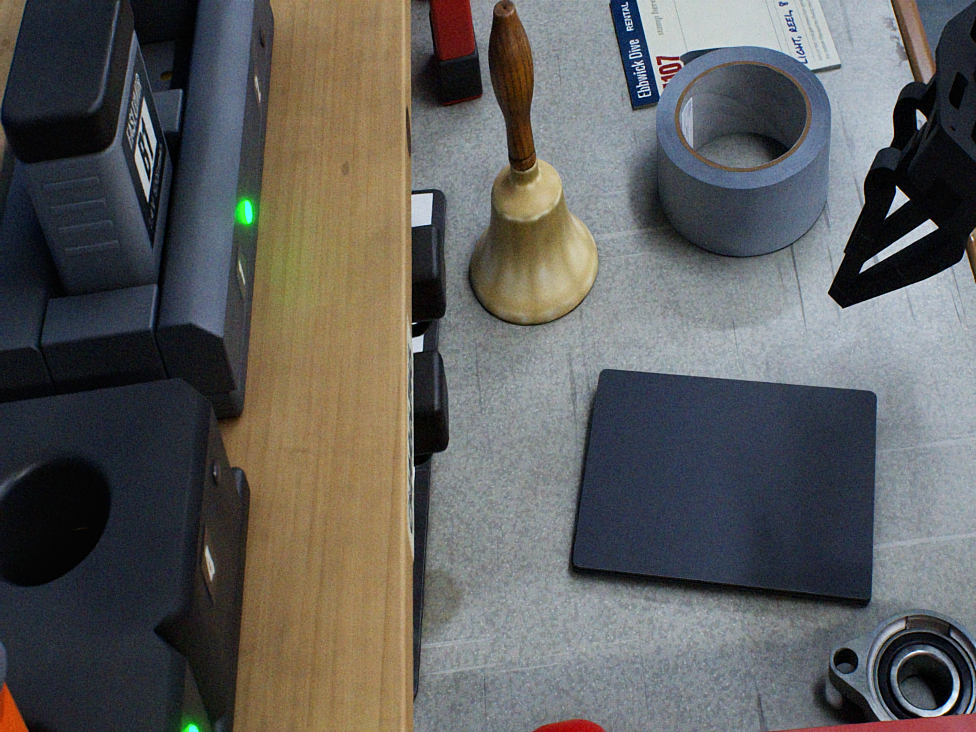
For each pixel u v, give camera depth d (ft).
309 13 2.303
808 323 2.951
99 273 1.794
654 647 2.580
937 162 2.172
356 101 2.170
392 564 1.700
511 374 2.970
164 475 1.547
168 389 1.615
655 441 2.786
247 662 1.649
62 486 1.607
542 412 2.906
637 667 2.562
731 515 2.679
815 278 3.016
